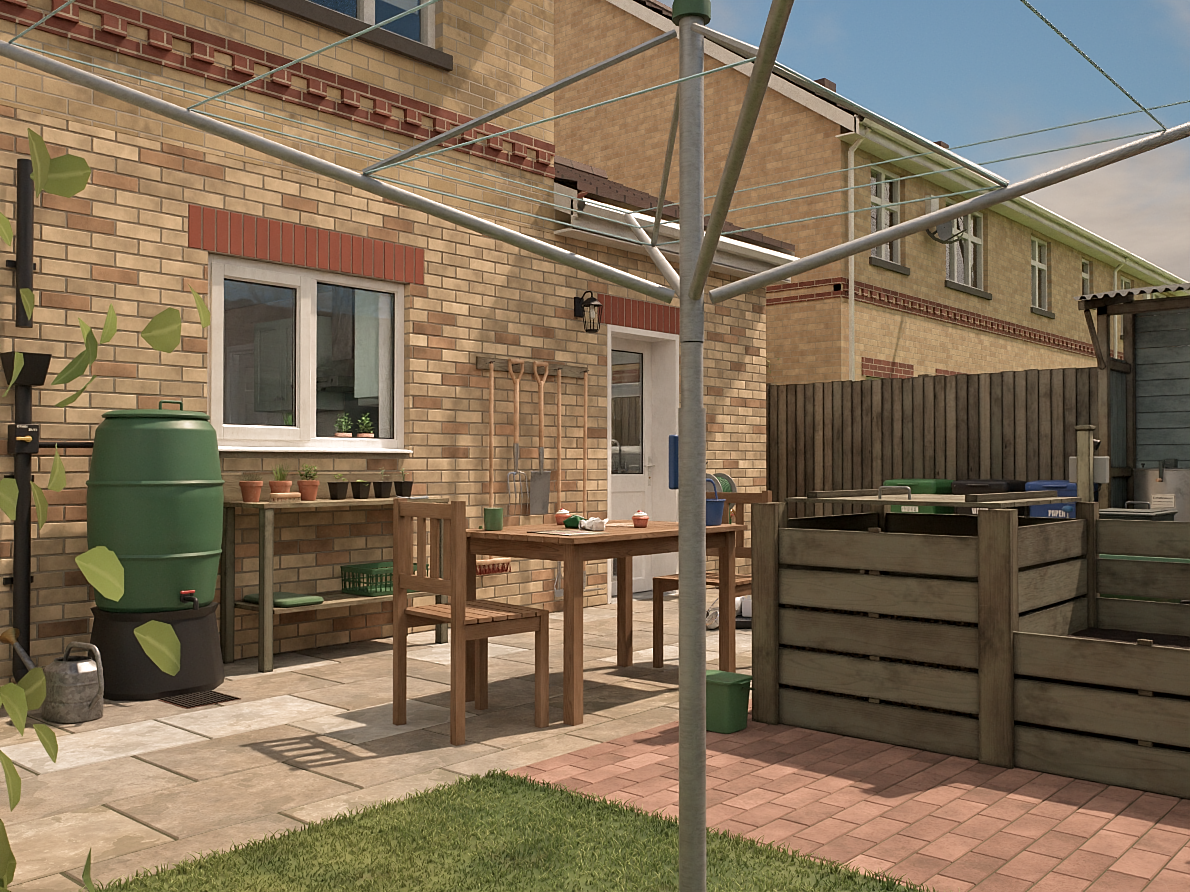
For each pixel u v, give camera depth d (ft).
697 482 5.333
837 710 13.192
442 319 21.738
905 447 31.856
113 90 5.217
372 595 18.910
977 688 12.044
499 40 23.013
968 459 30.604
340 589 19.820
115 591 1.556
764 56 3.685
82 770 11.658
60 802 10.555
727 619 16.271
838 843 9.407
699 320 5.362
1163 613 13.651
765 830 9.749
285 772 11.578
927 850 9.240
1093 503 14.149
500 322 22.949
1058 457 28.940
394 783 11.174
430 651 19.055
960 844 9.386
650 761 12.011
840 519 15.279
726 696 13.163
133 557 15.119
